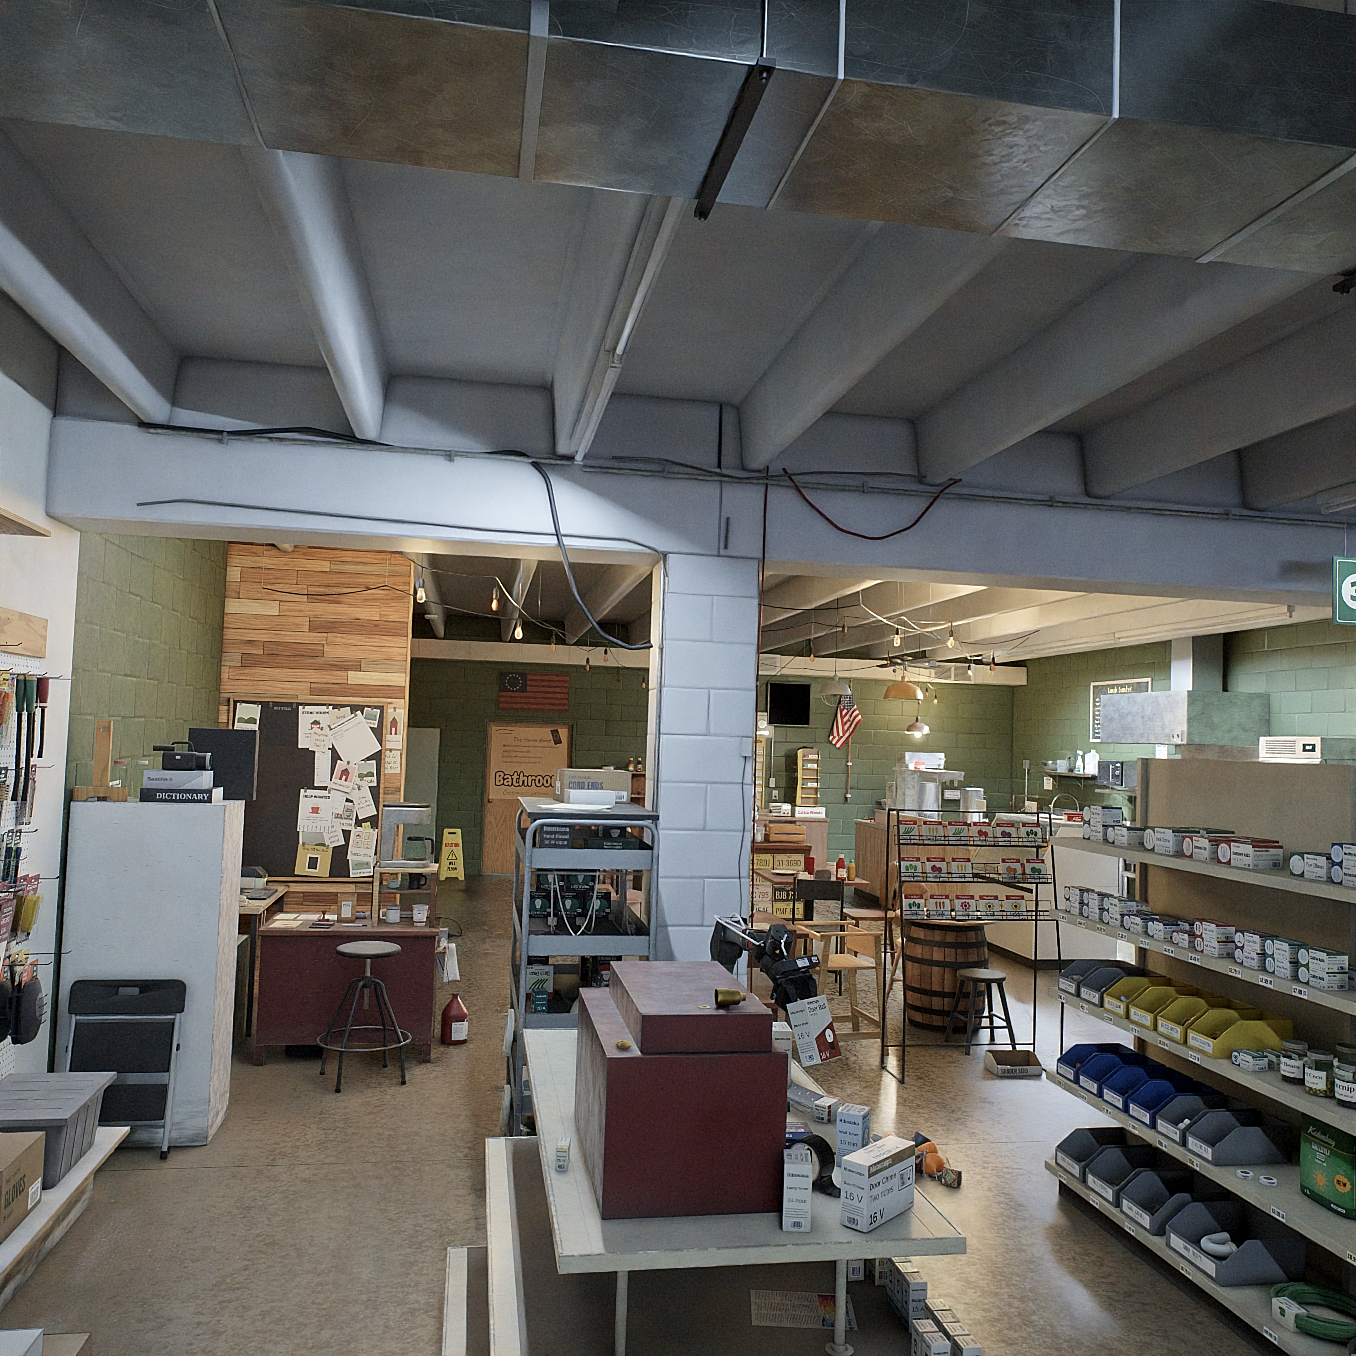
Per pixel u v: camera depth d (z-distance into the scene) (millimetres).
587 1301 2678
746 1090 2359
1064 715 14650
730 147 1740
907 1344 2533
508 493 4859
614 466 4946
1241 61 1691
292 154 2499
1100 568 5336
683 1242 2205
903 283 3167
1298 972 3385
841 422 5193
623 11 1526
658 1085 2327
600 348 3539
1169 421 4728
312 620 7872
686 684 4960
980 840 6543
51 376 4535
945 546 5203
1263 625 10323
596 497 4926
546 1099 3041
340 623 7905
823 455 5170
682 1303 2683
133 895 4949
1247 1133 3729
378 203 3272
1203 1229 3964
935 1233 2282
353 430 4673
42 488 4492
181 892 4985
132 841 4959
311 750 7815
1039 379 4110
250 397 4736
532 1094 3101
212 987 4990
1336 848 3299
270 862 7735
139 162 3079
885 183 1868
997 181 1849
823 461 5169
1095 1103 4370
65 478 4547
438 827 14578
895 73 1592
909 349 4326
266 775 7756
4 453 4125
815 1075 6313
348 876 7821
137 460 4599
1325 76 1716
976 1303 3775
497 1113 5504
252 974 6730
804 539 5084
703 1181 2334
